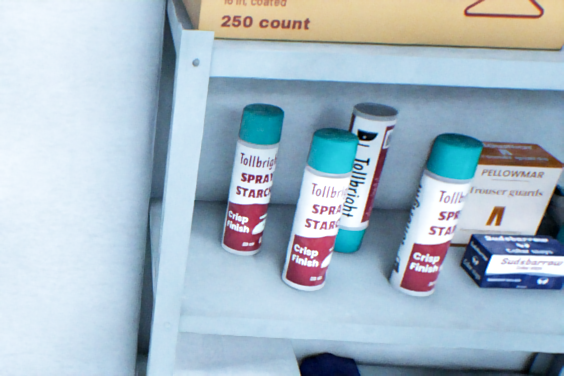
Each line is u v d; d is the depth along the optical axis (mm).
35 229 1426
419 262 1044
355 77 819
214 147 1309
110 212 1395
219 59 817
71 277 1484
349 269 1136
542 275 1084
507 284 1094
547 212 1217
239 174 1101
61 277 1485
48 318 1545
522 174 1132
